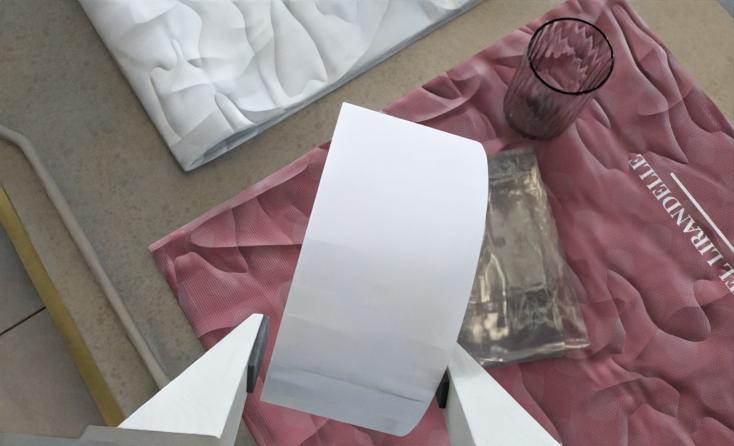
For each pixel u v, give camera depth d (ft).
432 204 0.571
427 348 0.560
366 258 0.549
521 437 0.473
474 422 0.487
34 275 4.609
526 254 1.728
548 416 1.616
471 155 0.629
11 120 1.856
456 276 0.555
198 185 1.796
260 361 0.608
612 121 1.830
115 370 1.662
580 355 1.655
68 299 1.714
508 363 1.652
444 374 0.579
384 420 0.620
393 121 0.652
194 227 1.755
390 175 0.577
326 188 0.558
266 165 1.810
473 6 1.935
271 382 0.597
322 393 0.598
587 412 1.617
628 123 1.828
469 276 0.557
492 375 1.644
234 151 1.823
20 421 4.342
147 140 1.834
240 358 0.554
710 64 1.880
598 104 1.844
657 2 1.938
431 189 0.579
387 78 1.879
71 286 1.723
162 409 0.460
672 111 1.833
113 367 1.664
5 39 1.927
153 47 1.805
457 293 0.554
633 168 1.791
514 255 1.728
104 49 1.915
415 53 1.900
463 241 0.563
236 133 1.827
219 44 1.870
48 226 1.769
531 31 1.906
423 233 0.559
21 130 1.847
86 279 1.728
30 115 1.859
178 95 1.767
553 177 1.786
